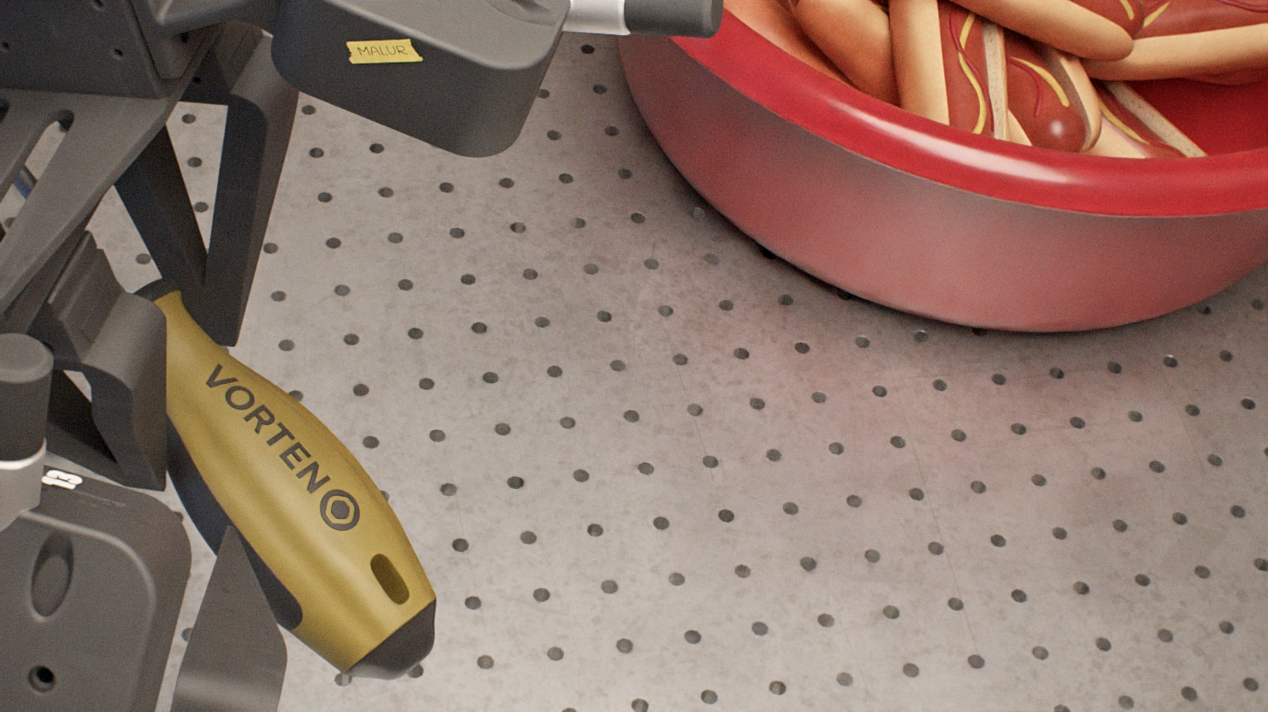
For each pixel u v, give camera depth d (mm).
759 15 964
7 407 316
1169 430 944
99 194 426
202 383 522
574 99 1023
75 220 421
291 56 408
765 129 899
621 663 843
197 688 430
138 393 461
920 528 898
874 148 837
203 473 517
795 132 887
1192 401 955
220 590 469
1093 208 834
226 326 549
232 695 431
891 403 935
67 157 431
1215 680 869
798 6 925
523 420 908
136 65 433
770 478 904
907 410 934
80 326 448
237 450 516
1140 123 996
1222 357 979
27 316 432
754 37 854
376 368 915
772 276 971
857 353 950
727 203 955
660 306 953
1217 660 875
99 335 455
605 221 979
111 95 442
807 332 954
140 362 457
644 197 991
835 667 853
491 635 844
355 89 408
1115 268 908
